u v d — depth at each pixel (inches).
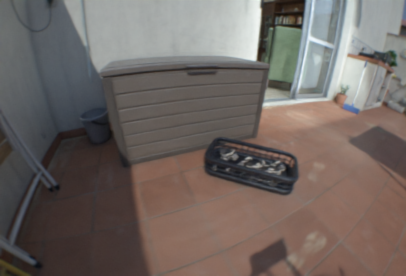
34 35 28.87
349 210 26.14
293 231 23.88
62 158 37.85
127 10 36.81
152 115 33.55
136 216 26.08
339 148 46.05
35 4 25.00
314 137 51.72
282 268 18.91
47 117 38.17
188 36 47.44
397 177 32.79
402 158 40.86
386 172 35.04
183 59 34.67
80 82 41.11
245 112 43.35
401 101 103.15
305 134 53.31
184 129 38.43
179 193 31.11
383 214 23.81
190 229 24.72
